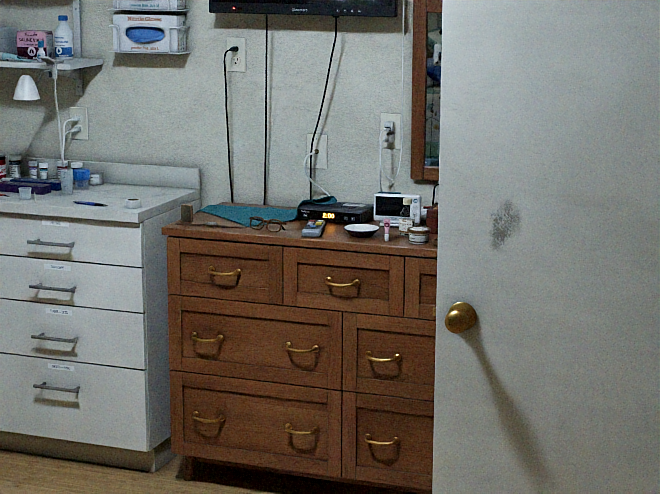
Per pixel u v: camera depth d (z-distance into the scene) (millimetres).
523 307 3029
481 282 3051
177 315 4447
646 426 2988
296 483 4607
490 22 2929
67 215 4506
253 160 4769
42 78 4988
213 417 4486
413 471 4281
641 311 2942
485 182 3003
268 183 4767
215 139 4802
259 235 4286
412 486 4284
